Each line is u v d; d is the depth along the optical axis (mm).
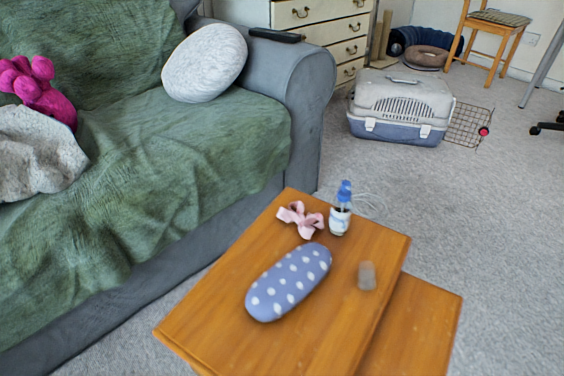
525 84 2290
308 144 1071
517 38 2146
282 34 914
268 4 1161
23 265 530
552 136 1687
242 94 944
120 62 906
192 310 451
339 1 1380
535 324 857
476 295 939
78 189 623
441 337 448
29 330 594
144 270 830
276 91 889
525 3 2108
